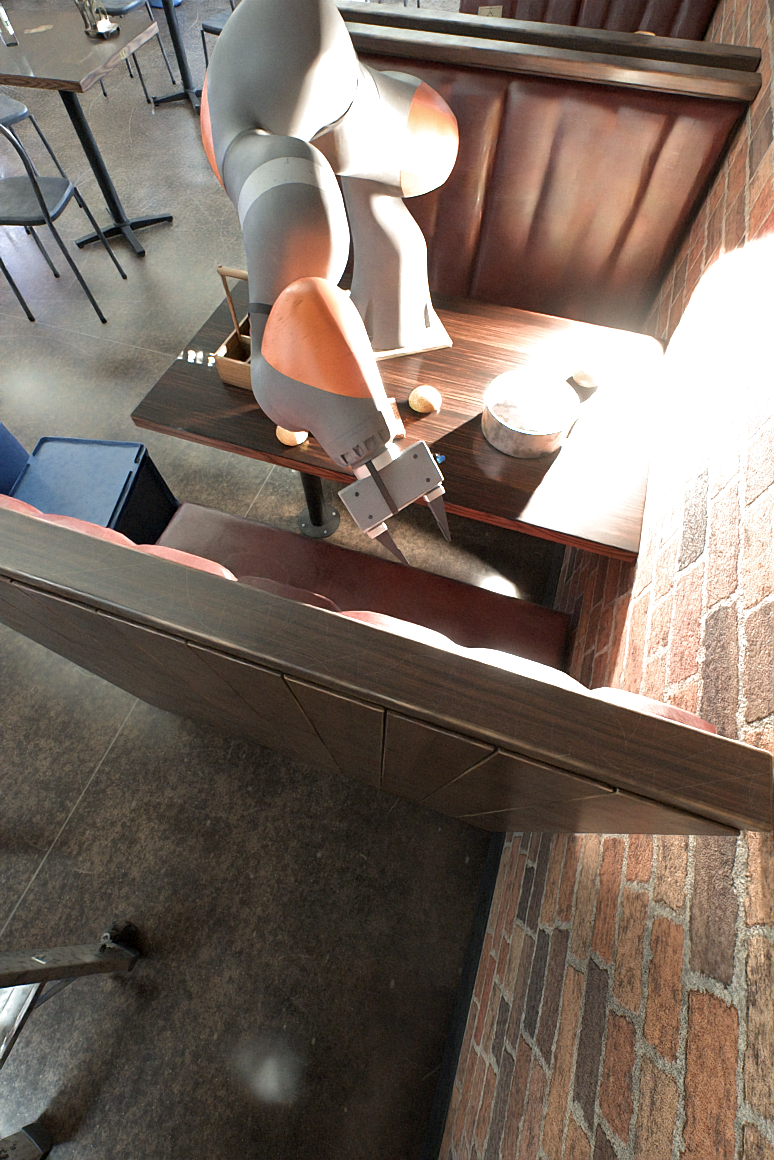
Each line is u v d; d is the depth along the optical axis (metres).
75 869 1.356
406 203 1.483
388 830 1.401
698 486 0.772
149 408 1.109
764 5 1.311
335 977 1.246
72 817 1.416
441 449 1.053
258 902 1.320
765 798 0.418
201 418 1.095
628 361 1.182
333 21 0.552
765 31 1.220
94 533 0.599
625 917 0.593
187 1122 1.123
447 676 0.467
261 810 1.425
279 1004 1.221
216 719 1.207
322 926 1.296
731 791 0.421
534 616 1.203
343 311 0.523
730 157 1.176
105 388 2.234
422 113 0.797
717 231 1.093
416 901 1.321
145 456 1.650
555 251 1.454
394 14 1.312
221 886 1.337
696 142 1.183
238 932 1.289
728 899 0.438
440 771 0.701
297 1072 1.163
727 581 0.603
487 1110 0.821
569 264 1.476
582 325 1.245
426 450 0.616
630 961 0.555
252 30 0.538
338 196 0.568
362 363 0.542
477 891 1.332
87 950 1.153
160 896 1.326
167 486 1.843
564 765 0.447
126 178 3.115
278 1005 1.220
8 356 2.334
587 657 1.055
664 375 1.149
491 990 0.992
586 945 0.666
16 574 0.525
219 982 1.241
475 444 1.059
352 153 0.739
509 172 1.344
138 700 1.573
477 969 1.132
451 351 1.199
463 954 1.268
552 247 1.448
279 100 0.575
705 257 1.121
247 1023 1.204
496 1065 0.844
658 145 1.212
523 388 1.092
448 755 0.569
